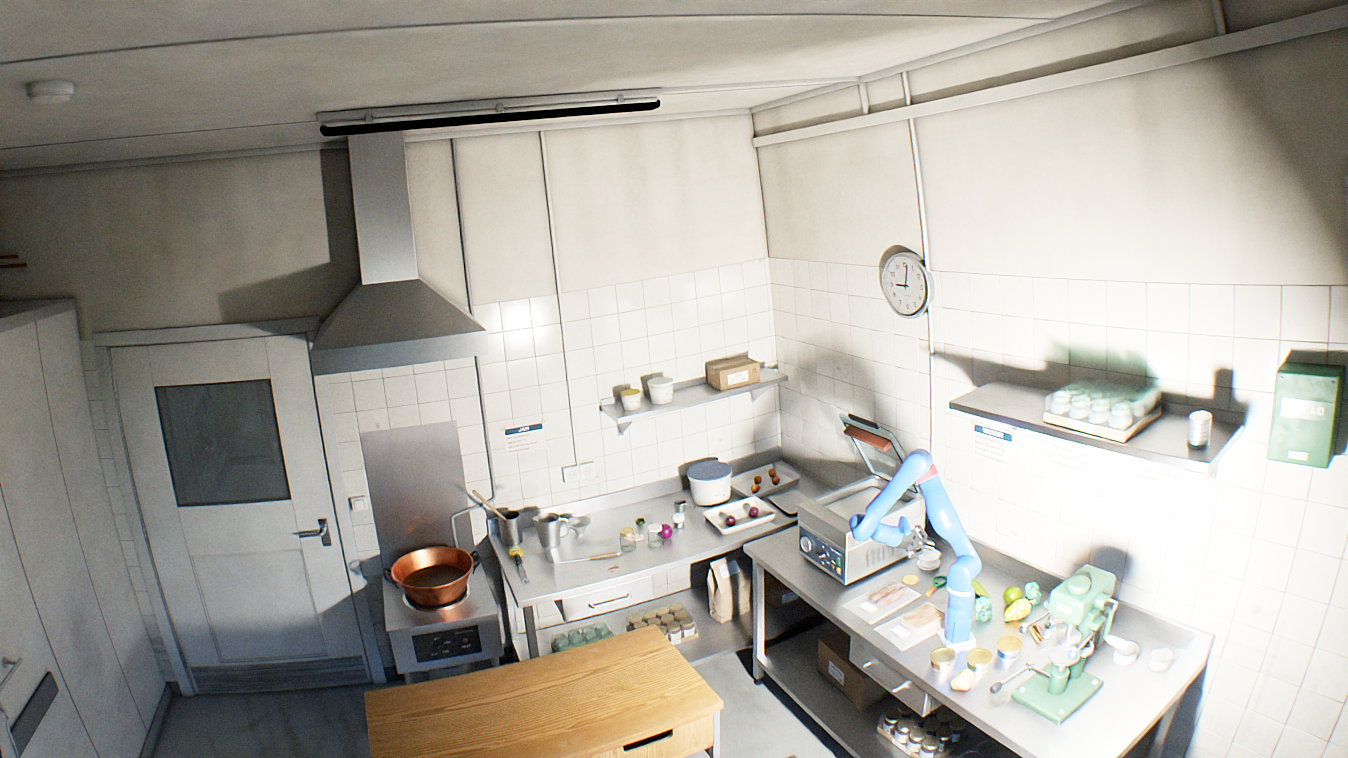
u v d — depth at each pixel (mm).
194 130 2225
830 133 3012
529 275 3274
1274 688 696
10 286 2648
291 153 3071
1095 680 1113
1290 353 974
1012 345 1987
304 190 3066
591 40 1558
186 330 2836
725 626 2809
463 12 1209
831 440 3045
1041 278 1873
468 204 3245
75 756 1484
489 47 1519
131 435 2711
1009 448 1955
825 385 3106
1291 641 712
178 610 2625
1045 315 1850
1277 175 1054
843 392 2963
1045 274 1859
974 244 2181
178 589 2646
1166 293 1396
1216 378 1197
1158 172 1435
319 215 3070
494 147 3308
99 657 1998
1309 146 957
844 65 2366
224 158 2991
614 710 1548
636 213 3444
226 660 2644
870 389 2767
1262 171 1100
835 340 3029
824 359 3116
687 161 3547
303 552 2833
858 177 2834
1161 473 1325
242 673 2644
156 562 2641
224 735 2267
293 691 2689
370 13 1142
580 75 2028
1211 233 1258
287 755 2182
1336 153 878
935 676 1463
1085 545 1552
